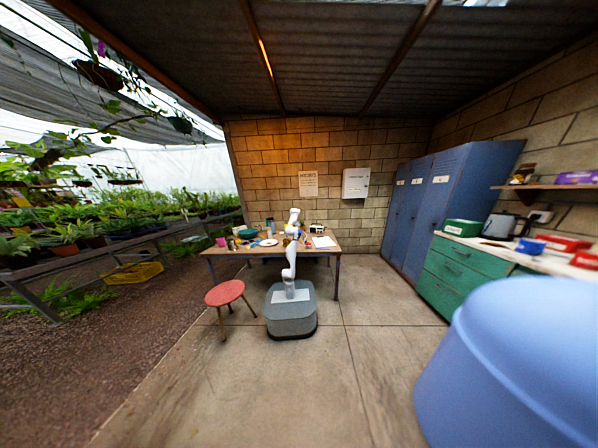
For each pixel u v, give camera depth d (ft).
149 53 3.395
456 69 3.498
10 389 2.908
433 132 5.688
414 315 4.217
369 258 7.731
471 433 1.533
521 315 1.196
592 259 1.967
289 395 2.663
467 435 1.575
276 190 6.913
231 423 2.365
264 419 2.393
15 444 2.242
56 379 3.038
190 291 5.651
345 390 2.702
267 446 2.139
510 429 1.238
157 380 2.952
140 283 6.291
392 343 3.484
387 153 6.125
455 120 4.816
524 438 1.171
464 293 3.289
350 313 4.366
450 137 5.005
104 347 3.653
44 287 6.265
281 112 5.381
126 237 5.199
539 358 1.052
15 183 6.497
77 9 2.193
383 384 2.764
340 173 6.511
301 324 3.454
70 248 3.877
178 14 2.566
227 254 4.137
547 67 2.933
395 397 2.588
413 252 5.246
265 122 5.786
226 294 3.564
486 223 3.310
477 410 1.454
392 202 6.517
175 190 18.291
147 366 3.205
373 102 4.848
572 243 2.448
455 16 2.445
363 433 2.220
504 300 1.343
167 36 2.968
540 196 3.073
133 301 5.215
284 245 4.407
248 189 6.930
